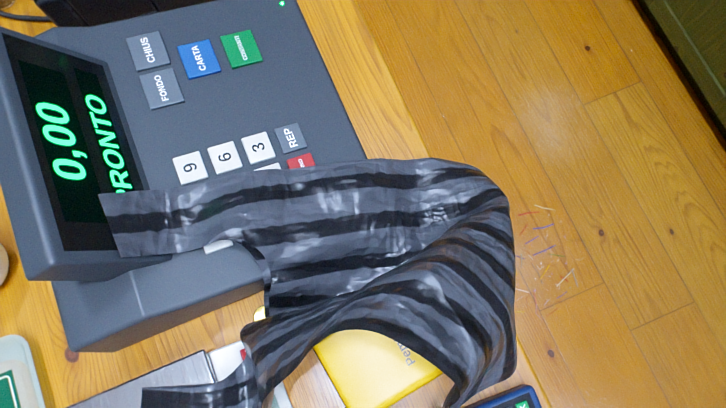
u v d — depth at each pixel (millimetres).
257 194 506
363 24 635
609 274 1478
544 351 1432
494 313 411
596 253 1493
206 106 546
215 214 499
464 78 1628
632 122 1585
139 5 595
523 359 541
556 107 1600
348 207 524
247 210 495
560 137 1577
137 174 503
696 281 1470
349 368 372
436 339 357
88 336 466
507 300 437
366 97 613
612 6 1679
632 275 1476
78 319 470
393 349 372
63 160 440
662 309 1453
